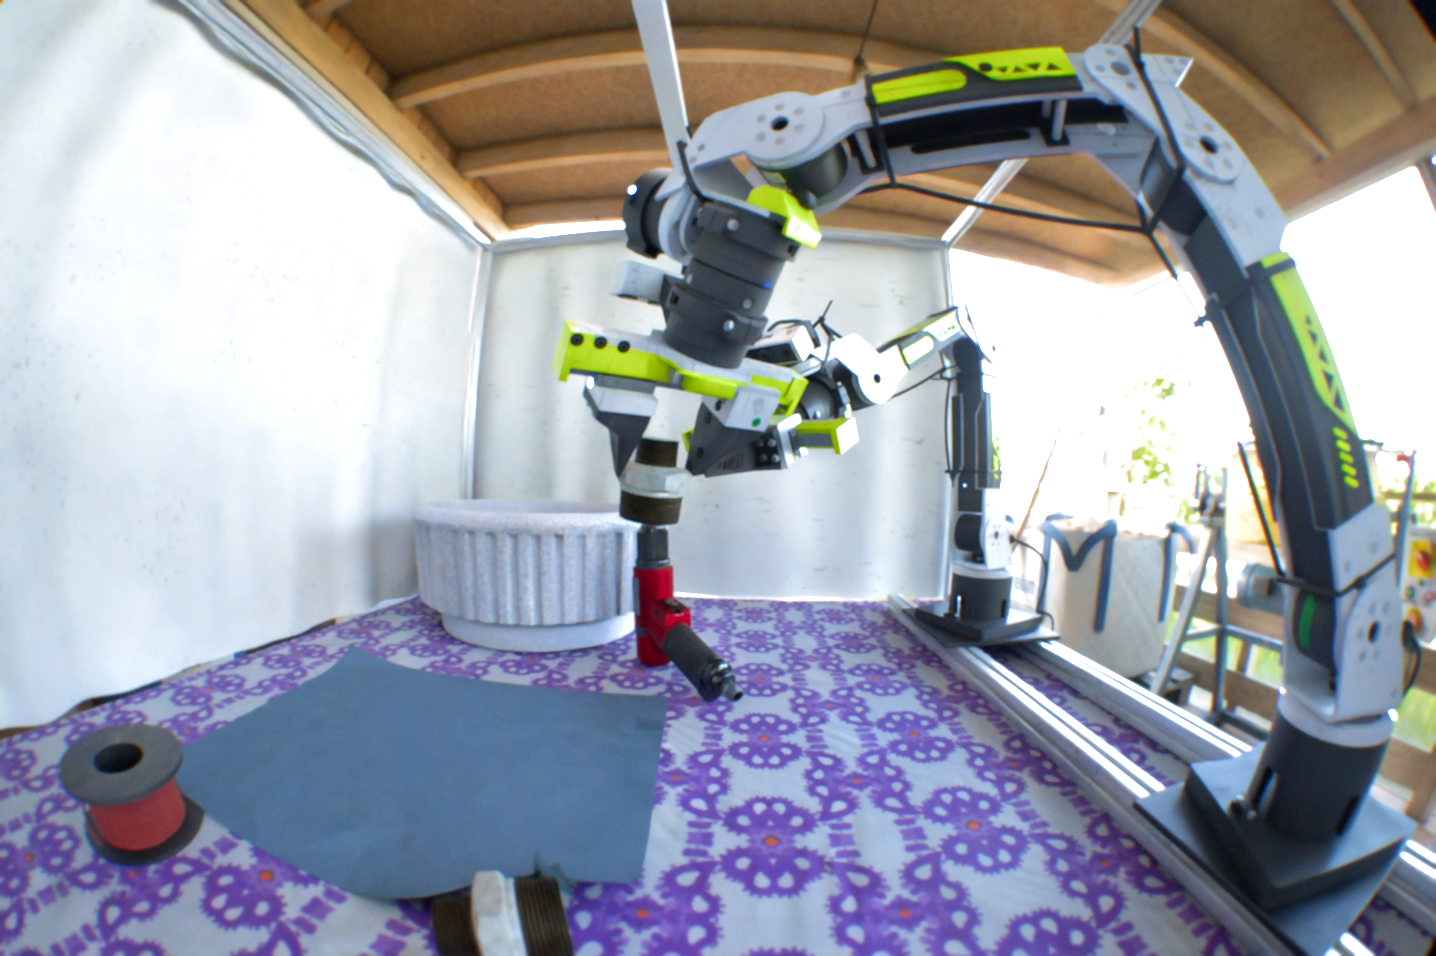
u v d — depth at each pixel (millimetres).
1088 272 2207
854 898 203
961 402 621
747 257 259
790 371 366
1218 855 108
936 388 928
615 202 2383
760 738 405
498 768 324
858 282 935
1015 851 214
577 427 995
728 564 960
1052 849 205
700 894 213
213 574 384
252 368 439
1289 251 93
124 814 92
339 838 197
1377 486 409
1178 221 155
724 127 245
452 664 522
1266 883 63
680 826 278
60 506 172
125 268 214
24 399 113
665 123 600
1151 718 298
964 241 2264
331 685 400
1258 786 117
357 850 193
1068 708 394
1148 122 126
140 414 270
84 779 78
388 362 732
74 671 165
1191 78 655
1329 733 76
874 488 937
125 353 239
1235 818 115
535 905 150
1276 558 143
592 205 2391
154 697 244
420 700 415
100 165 126
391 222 666
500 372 1003
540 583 563
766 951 169
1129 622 1488
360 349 654
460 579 554
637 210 285
